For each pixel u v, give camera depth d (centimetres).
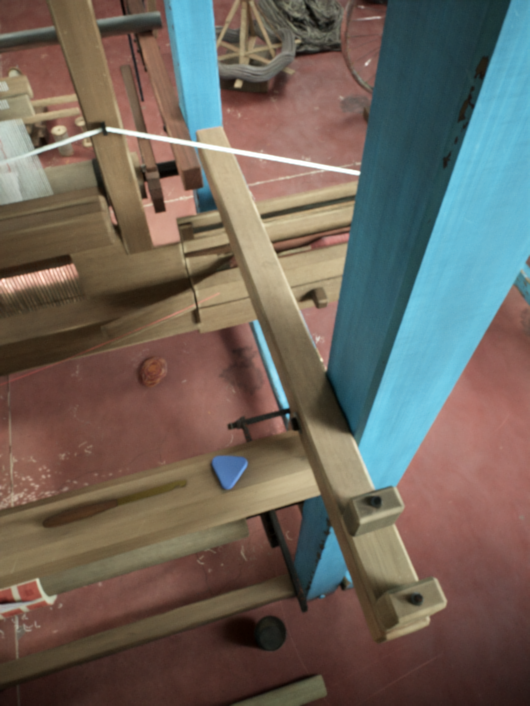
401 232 29.5
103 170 63.9
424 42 22.9
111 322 71.9
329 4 272.1
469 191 25.5
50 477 146.6
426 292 31.6
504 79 20.8
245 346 170.7
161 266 79.1
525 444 151.0
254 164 222.4
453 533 137.3
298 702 114.1
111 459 149.4
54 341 76.5
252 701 114.2
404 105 25.8
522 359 167.1
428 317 34.1
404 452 55.3
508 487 144.1
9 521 54.4
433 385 43.2
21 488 144.9
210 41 107.4
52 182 139.1
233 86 251.6
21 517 54.6
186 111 118.2
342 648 122.9
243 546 135.9
